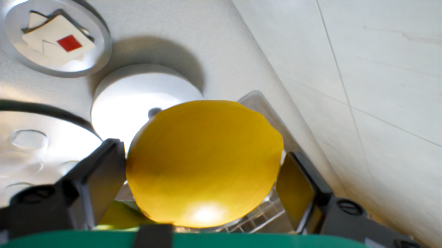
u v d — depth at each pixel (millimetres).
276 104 540
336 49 246
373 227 82
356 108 320
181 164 95
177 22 351
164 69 355
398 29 167
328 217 77
